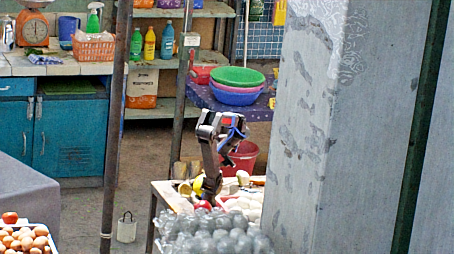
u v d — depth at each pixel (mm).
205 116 4934
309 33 3200
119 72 5113
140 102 8434
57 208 5659
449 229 3383
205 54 8604
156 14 8116
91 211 7139
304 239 3270
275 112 3413
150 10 8167
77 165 7365
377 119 3164
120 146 7419
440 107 3224
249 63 8912
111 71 7192
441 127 3249
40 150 7241
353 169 3192
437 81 3184
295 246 3323
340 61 3062
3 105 7056
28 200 5520
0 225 4563
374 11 3046
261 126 8861
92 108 7268
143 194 7456
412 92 3174
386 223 3295
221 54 8645
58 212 5672
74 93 7200
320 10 3137
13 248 4351
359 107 3131
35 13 7317
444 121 3245
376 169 3219
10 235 4497
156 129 8572
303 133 3253
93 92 7249
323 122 3143
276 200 3427
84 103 7238
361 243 3288
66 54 7296
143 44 8529
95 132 7331
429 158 3270
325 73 3123
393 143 3210
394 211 3290
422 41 3130
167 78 8691
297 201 3302
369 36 3066
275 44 8882
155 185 5266
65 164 7329
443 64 3179
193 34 6539
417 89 3177
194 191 5192
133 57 8270
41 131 7201
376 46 3084
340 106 3108
